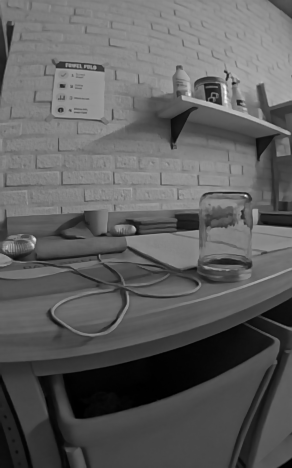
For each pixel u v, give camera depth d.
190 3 1.080
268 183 1.343
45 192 0.886
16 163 0.837
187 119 1.044
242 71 1.246
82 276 0.357
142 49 0.982
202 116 0.991
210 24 1.143
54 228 0.875
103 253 0.528
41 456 0.252
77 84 0.889
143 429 0.275
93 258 0.478
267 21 1.378
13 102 0.807
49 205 0.897
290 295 0.431
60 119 0.886
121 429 0.257
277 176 1.310
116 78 0.950
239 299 0.292
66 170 0.912
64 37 0.846
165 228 0.873
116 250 0.537
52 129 0.877
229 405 0.362
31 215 0.843
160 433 0.300
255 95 1.287
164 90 1.043
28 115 0.834
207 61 1.129
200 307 0.266
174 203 1.092
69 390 0.794
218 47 1.164
